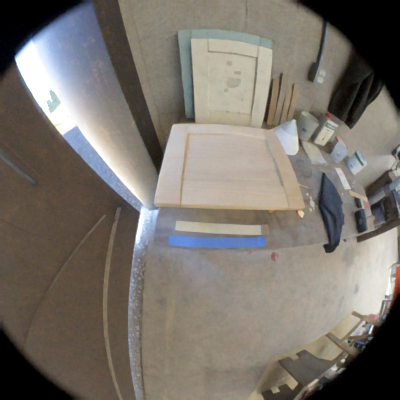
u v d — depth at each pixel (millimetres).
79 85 187
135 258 1005
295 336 490
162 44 230
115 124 363
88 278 463
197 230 304
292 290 738
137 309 808
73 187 418
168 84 410
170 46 241
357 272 522
